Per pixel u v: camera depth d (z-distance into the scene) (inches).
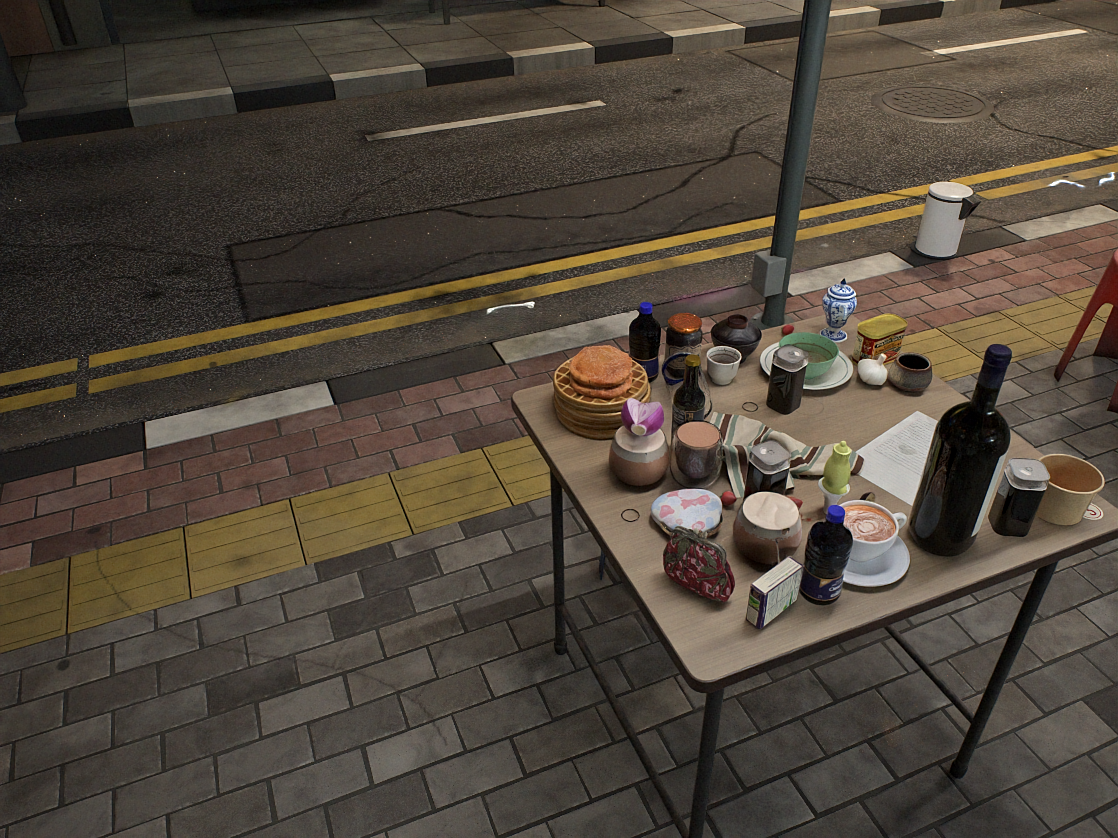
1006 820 71.25
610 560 55.21
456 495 103.82
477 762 76.23
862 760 75.72
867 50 252.88
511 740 78.00
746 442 61.97
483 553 96.24
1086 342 127.81
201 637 87.86
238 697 82.04
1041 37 260.88
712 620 50.37
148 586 93.42
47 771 76.29
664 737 77.94
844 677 82.54
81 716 80.66
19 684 83.76
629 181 178.72
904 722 78.70
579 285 144.26
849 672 82.97
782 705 80.25
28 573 95.07
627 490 59.40
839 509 47.99
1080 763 75.10
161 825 72.21
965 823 71.14
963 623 87.34
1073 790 73.19
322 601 91.22
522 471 107.29
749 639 49.24
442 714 80.18
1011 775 74.35
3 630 89.02
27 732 79.48
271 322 136.61
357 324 135.63
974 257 149.76
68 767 76.61
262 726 79.55
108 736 79.00
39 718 80.62
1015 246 152.68
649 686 82.12
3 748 78.17
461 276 147.35
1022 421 113.21
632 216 165.17
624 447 58.04
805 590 50.75
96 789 74.92
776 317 130.78
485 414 116.55
